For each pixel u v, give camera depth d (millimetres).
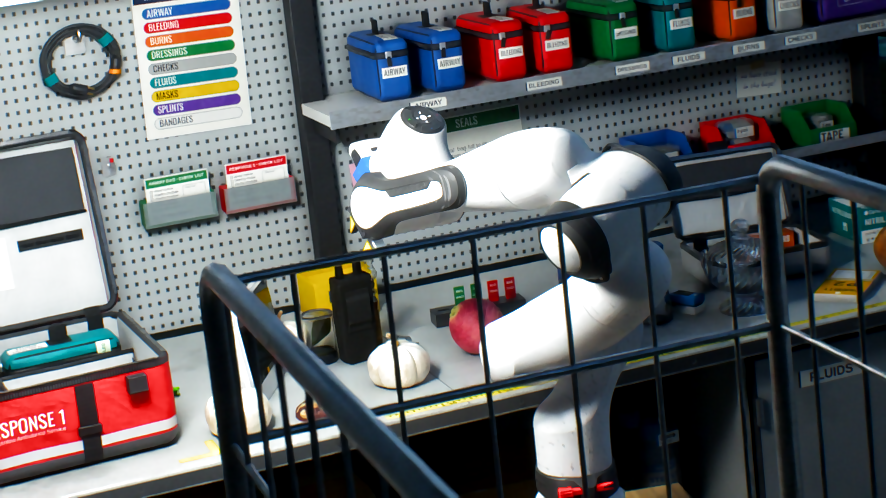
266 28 3482
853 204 1639
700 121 3811
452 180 2461
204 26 3440
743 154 3530
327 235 3532
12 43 3330
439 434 3648
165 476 2750
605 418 2594
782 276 1800
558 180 2349
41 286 3132
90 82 3386
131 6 3392
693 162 3514
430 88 3410
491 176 2430
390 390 3002
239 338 2934
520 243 3713
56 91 3368
